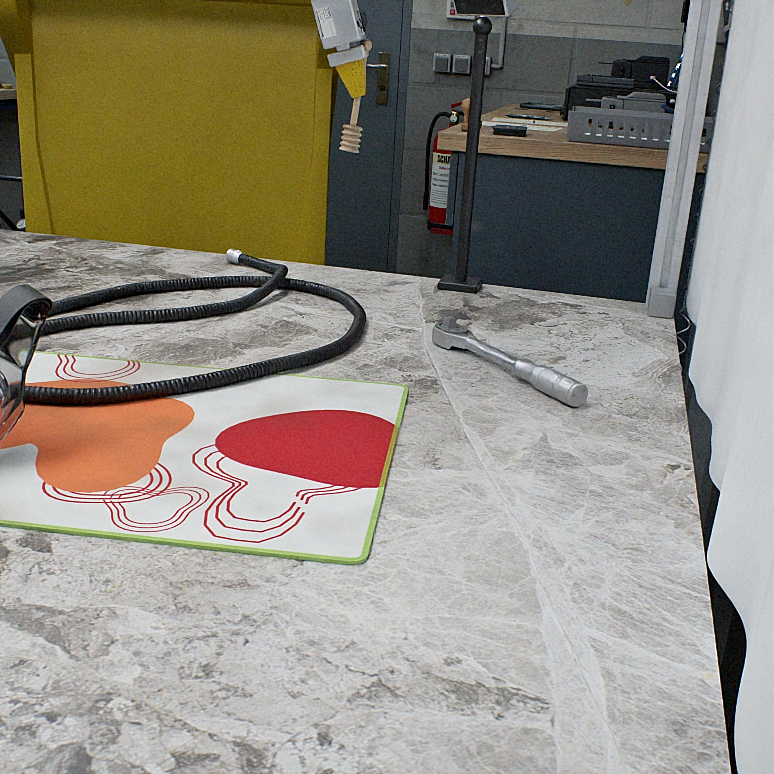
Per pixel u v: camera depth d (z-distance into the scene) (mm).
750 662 500
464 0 1301
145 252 1539
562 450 863
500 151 2050
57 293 1270
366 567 649
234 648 553
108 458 782
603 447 876
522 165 2059
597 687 538
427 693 525
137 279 1368
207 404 910
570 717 512
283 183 2382
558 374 985
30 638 549
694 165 1299
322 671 538
